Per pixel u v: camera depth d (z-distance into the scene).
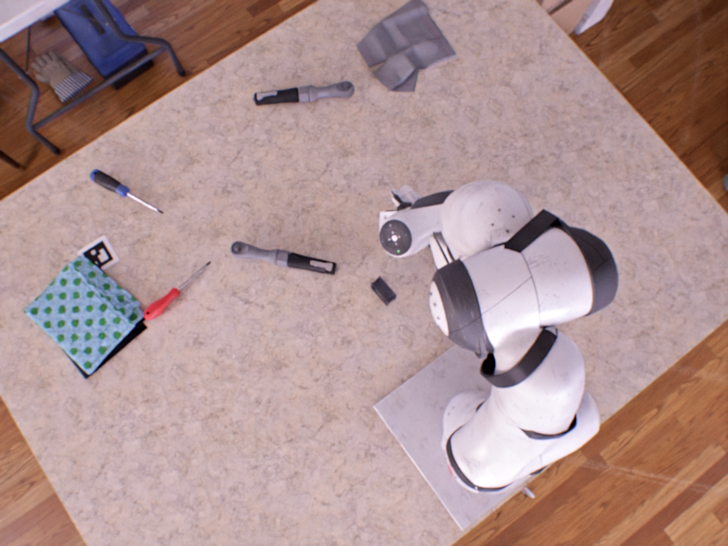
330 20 1.387
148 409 1.184
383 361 1.208
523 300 0.582
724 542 1.832
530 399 0.605
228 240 1.264
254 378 1.199
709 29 2.252
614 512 1.853
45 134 2.141
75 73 2.192
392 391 1.194
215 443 1.170
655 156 1.312
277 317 1.227
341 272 1.249
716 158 2.128
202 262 1.253
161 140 1.317
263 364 1.205
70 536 1.832
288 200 1.285
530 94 1.345
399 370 1.204
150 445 1.168
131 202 1.283
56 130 2.145
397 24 1.373
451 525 1.137
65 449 1.166
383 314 1.229
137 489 1.149
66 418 1.179
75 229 1.269
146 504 1.143
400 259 1.256
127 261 1.253
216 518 1.138
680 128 2.155
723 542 1.832
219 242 1.263
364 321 1.226
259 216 1.277
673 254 1.261
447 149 1.313
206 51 2.219
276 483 1.153
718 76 2.205
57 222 1.273
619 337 1.220
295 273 1.249
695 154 2.131
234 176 1.297
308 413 1.184
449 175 1.299
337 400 1.190
